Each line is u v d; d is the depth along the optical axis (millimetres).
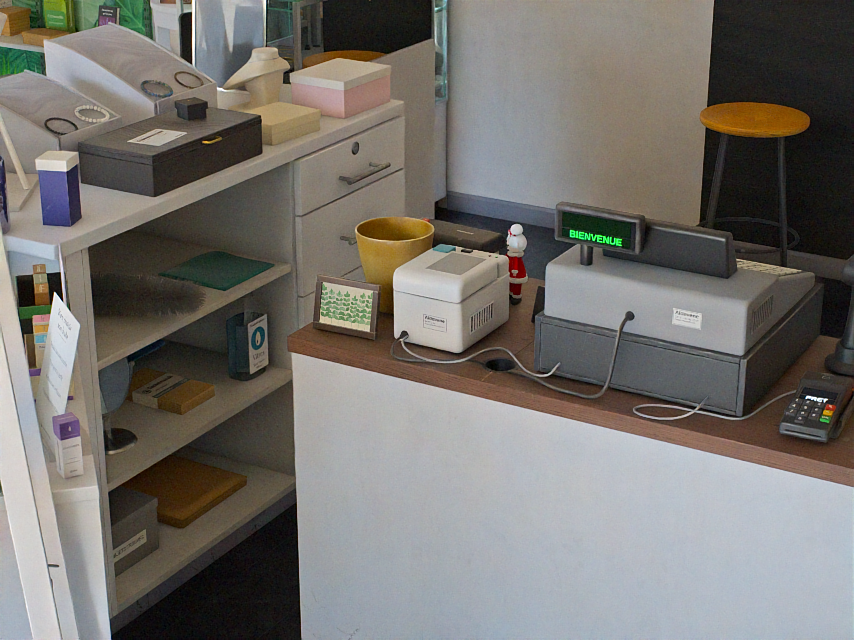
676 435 2600
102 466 3125
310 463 3029
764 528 2577
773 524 2566
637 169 5539
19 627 2352
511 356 2863
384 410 2897
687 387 2647
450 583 2949
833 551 2527
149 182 3123
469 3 5663
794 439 2554
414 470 2906
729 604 2657
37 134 3214
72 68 3501
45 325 2605
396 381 2861
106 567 3196
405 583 3005
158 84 3494
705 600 2678
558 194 5729
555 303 2739
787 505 2542
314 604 3143
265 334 3629
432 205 4765
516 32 5606
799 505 2532
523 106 5686
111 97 3471
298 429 3017
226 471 3752
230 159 3321
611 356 2702
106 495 3153
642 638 2769
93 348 3035
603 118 5542
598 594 2786
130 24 6477
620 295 2669
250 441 3814
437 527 2922
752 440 2551
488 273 2895
